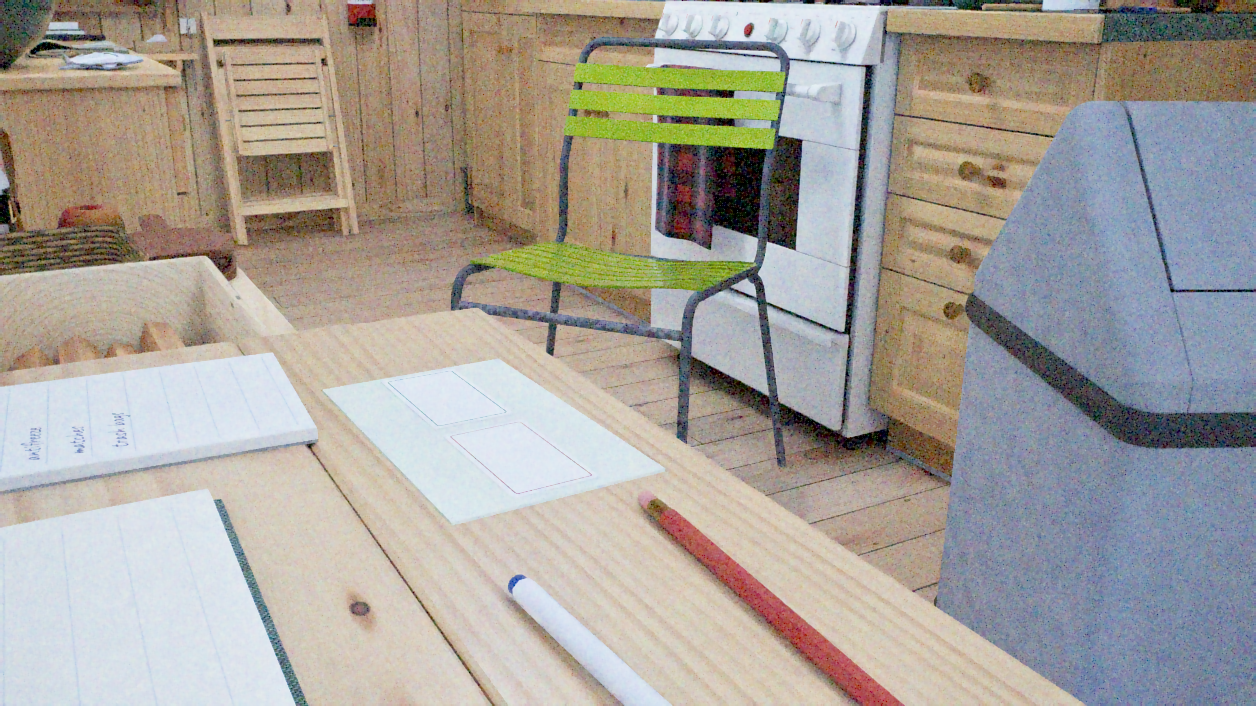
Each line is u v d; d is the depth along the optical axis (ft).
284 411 1.480
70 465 1.305
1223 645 3.018
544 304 11.087
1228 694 3.073
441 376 1.665
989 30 5.915
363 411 1.530
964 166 6.248
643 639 1.008
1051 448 3.248
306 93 13.824
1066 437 3.151
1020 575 3.475
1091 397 2.959
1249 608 2.984
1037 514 3.347
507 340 1.861
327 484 1.313
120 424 1.429
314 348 1.806
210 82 13.271
